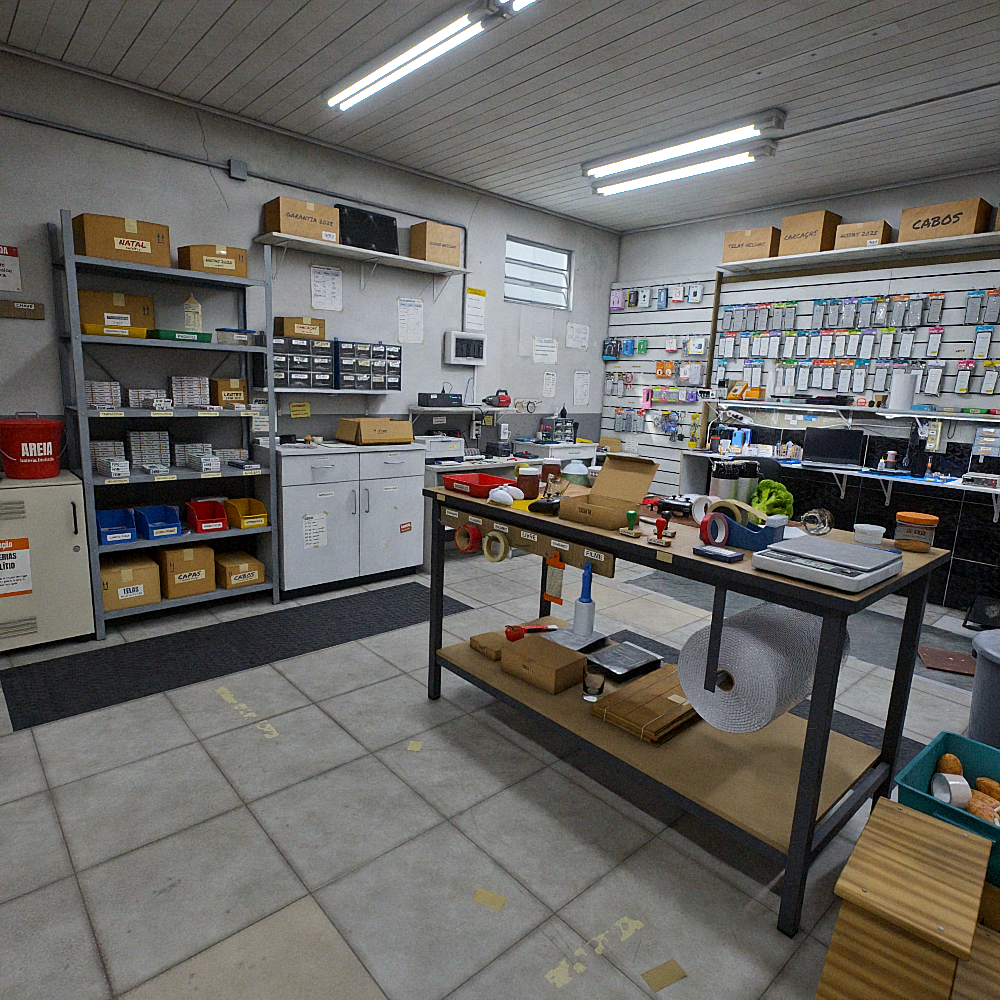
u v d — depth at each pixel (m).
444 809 1.993
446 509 2.448
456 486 2.464
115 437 3.354
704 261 5.170
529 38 2.567
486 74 2.883
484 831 1.903
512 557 4.879
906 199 4.095
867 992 1.199
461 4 2.329
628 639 3.384
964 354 3.933
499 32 2.532
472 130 3.539
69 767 2.122
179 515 3.635
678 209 4.924
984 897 1.418
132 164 3.198
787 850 1.565
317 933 1.533
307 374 3.875
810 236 4.289
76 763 2.144
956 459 4.025
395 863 1.764
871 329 4.293
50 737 2.286
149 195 3.270
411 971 1.445
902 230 3.893
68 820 1.875
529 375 5.289
